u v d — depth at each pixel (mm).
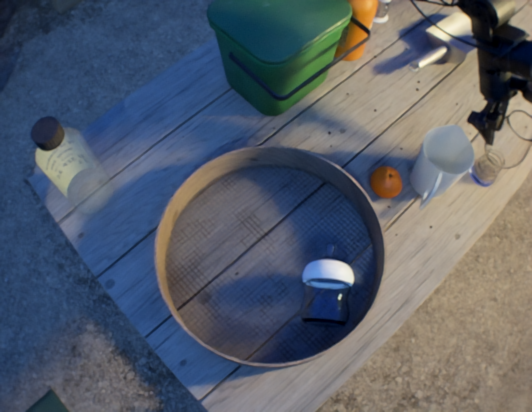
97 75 1975
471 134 909
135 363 1507
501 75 643
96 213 838
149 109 926
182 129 907
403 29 1020
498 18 559
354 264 791
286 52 730
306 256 795
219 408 709
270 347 749
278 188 859
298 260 794
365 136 903
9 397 1432
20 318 1554
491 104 682
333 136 902
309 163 832
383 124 914
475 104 940
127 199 849
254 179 852
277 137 900
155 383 1483
